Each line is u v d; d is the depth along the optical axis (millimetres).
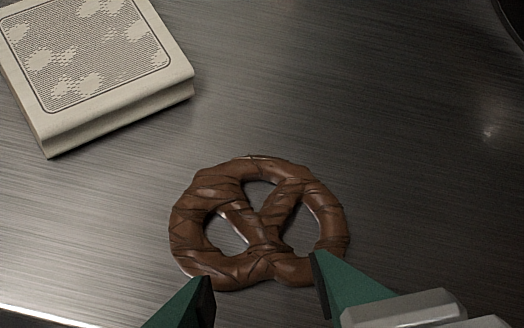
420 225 341
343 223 324
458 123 370
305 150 354
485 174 358
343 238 319
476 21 404
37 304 305
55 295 308
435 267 331
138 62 336
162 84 333
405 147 360
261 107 363
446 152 361
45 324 305
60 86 326
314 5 398
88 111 321
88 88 327
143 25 346
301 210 338
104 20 346
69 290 309
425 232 339
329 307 193
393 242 335
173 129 352
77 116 320
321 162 351
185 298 192
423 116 370
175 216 317
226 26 385
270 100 366
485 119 373
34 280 310
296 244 330
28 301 305
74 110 321
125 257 319
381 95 374
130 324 305
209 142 351
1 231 319
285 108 364
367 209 342
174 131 352
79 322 303
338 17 396
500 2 399
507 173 359
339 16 396
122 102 327
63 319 303
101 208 329
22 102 320
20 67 328
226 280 305
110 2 351
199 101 361
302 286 316
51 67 330
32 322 306
